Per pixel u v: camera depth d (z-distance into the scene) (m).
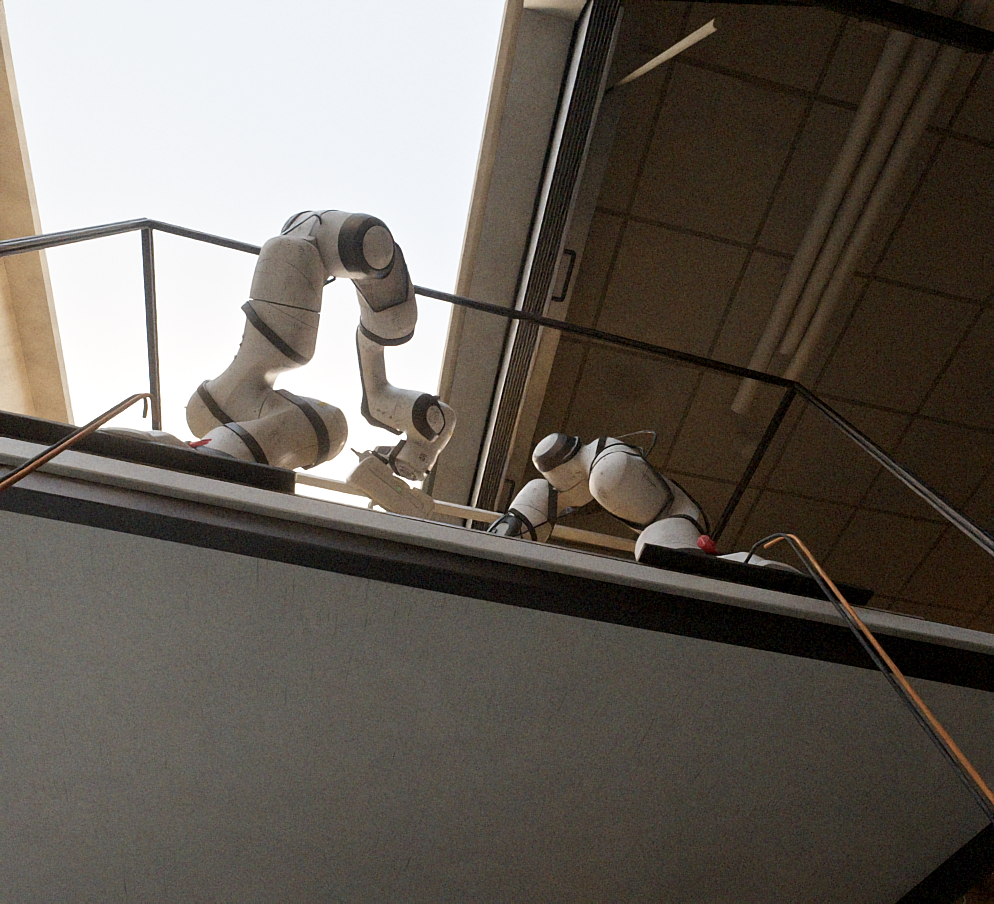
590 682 0.647
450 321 3.207
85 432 0.443
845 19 2.093
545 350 2.011
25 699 0.652
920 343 2.701
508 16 2.528
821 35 2.118
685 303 2.599
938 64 1.477
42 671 0.630
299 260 0.840
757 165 2.326
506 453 1.896
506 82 2.647
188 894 0.873
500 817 0.780
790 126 2.259
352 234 0.857
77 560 0.555
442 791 0.748
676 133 2.267
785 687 0.655
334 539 0.524
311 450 0.866
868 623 0.608
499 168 1.729
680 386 2.797
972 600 3.508
